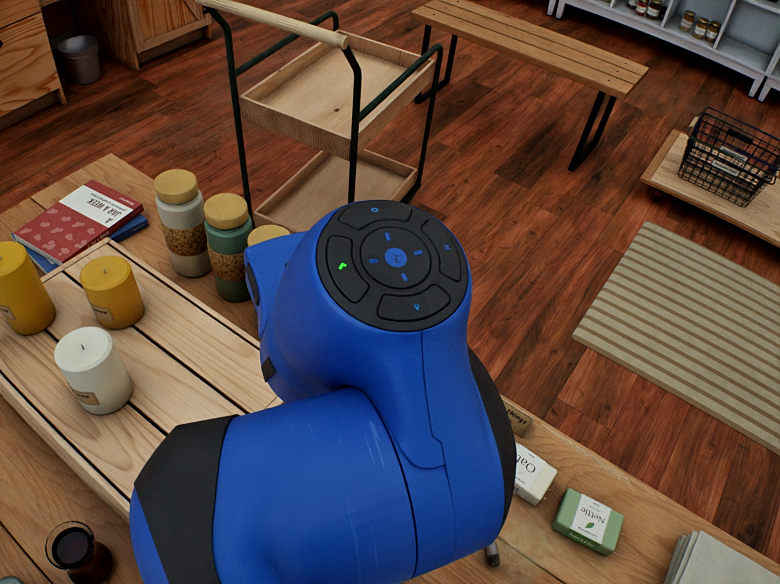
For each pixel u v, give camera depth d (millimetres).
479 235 2374
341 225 244
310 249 241
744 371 1983
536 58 2503
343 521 228
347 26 3606
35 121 2686
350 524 229
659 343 2042
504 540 777
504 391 1864
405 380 236
